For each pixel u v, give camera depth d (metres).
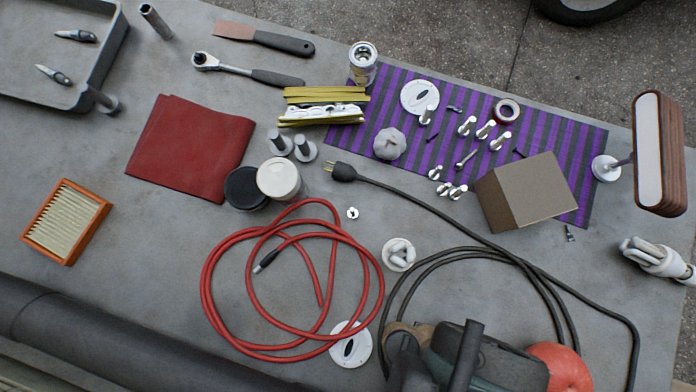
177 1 0.591
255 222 0.508
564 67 1.396
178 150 0.529
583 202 0.500
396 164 0.519
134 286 0.493
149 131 0.533
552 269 0.483
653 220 0.494
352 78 0.524
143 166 0.522
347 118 0.501
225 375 0.402
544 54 1.411
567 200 0.417
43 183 0.529
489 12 1.458
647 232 0.490
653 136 0.423
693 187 0.502
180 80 0.560
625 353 0.458
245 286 0.489
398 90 0.544
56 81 0.551
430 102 0.533
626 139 0.520
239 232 0.498
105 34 0.535
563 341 0.457
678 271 0.443
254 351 0.471
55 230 0.505
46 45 0.575
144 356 0.401
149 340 0.417
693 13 1.432
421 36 1.443
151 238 0.507
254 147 0.532
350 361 0.460
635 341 0.456
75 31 0.559
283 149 0.512
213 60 0.550
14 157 0.539
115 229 0.511
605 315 0.469
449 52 1.424
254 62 0.563
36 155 0.539
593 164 0.507
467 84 0.545
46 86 0.559
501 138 0.478
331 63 0.559
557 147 0.518
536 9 1.455
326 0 1.491
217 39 0.574
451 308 0.476
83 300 0.491
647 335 0.462
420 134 0.528
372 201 0.510
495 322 0.471
